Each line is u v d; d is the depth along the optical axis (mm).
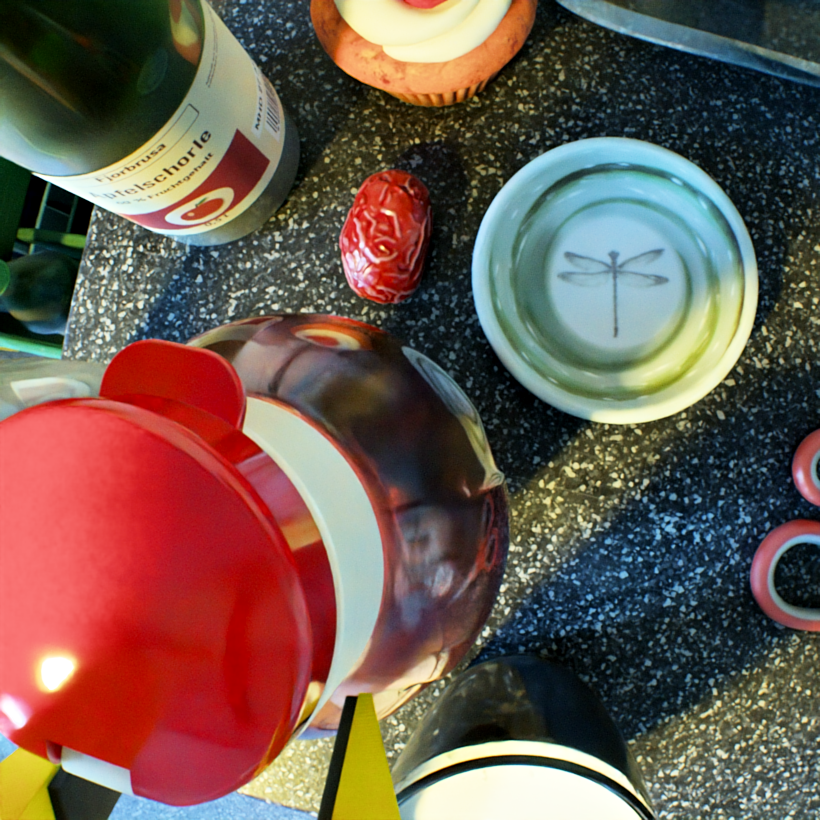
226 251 330
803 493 299
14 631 85
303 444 109
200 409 94
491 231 297
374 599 116
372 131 324
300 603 83
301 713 85
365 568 109
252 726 84
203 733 84
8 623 85
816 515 306
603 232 307
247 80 252
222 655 82
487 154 319
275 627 82
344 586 97
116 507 82
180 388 95
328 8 275
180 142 227
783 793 307
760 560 300
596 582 316
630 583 314
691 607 312
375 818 99
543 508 318
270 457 94
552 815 201
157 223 281
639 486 314
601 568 315
